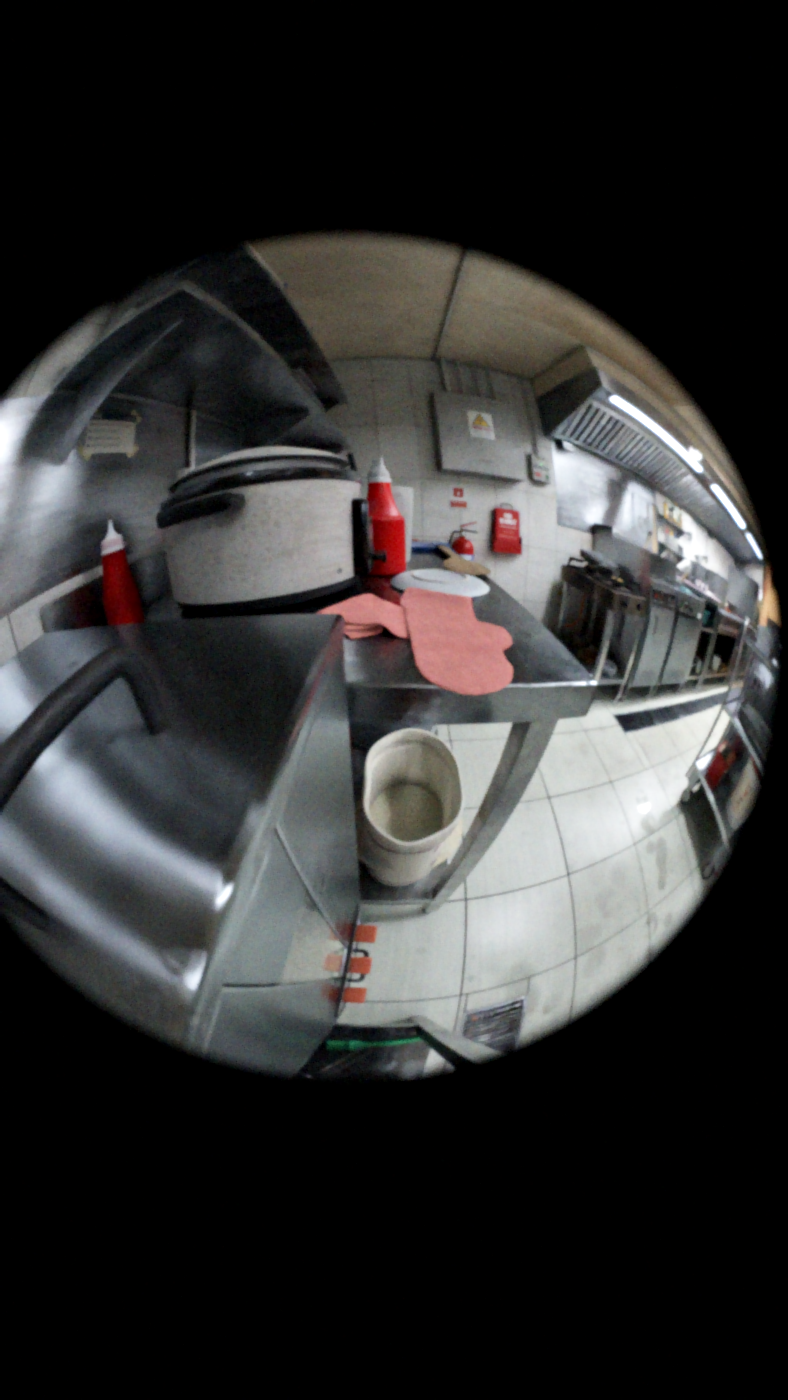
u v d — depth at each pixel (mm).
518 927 475
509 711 235
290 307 303
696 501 687
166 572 594
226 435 734
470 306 391
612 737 1119
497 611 381
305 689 118
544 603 1889
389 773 734
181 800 68
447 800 602
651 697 1283
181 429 515
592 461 1253
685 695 1164
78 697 55
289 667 133
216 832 60
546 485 1486
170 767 79
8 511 140
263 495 320
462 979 352
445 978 373
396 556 554
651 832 512
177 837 57
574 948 275
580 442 1143
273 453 314
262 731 96
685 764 676
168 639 174
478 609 388
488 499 1641
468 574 559
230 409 603
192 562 358
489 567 1856
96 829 51
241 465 319
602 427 867
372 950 518
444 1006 260
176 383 331
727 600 917
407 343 965
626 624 1294
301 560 377
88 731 90
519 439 1271
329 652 151
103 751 81
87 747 81
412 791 741
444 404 1260
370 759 643
